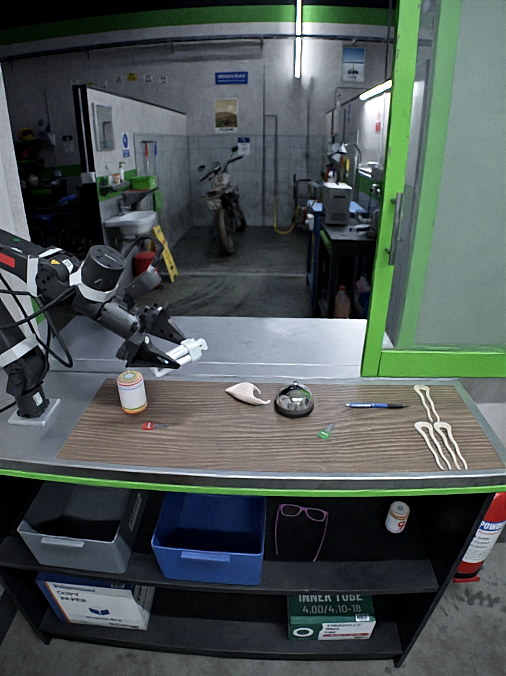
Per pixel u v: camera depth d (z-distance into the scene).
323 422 0.788
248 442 0.738
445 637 1.190
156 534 0.886
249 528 1.056
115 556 0.878
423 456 0.694
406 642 1.045
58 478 0.690
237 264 5.057
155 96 6.216
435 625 1.231
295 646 1.098
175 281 4.486
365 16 5.495
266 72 5.988
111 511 1.096
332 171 5.034
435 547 0.927
